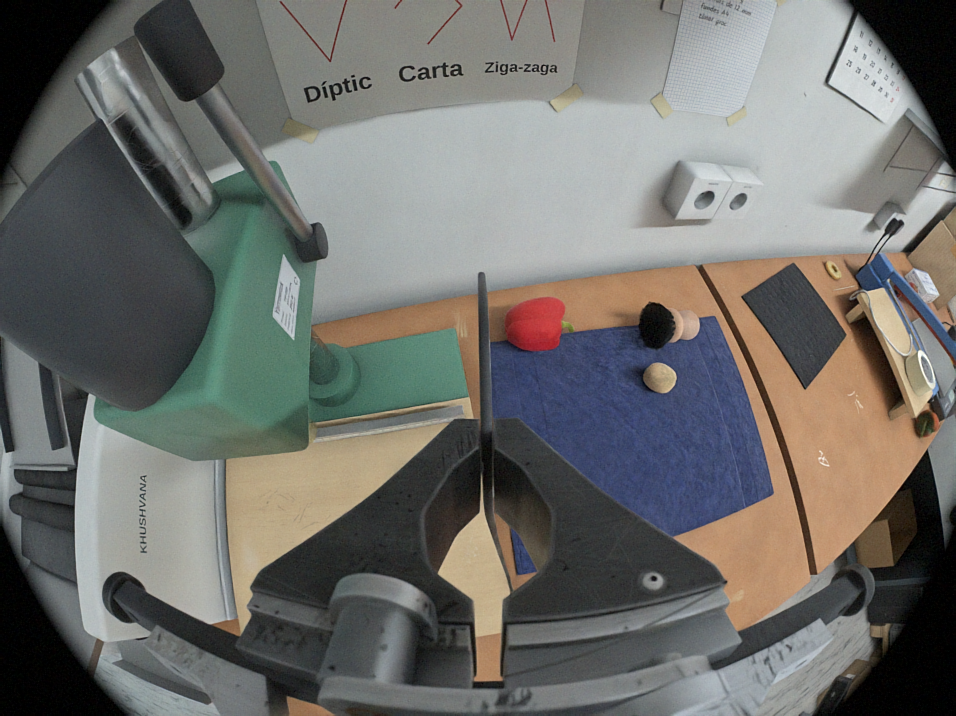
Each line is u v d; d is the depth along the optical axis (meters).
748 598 0.334
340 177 0.355
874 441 0.415
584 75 0.289
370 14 0.201
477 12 0.218
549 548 0.063
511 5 0.214
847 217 0.540
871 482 0.377
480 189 0.417
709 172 0.395
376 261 0.494
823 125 0.314
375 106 0.289
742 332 0.546
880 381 0.478
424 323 0.563
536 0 0.210
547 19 0.229
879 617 0.609
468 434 0.109
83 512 0.160
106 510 0.181
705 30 0.223
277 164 0.216
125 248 0.085
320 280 0.499
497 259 0.545
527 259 0.558
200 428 0.151
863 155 0.352
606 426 0.474
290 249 0.236
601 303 0.576
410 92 0.284
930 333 0.468
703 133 0.360
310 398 0.447
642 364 0.517
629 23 0.230
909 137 0.263
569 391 0.500
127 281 0.089
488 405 0.112
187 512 0.303
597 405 0.489
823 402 0.470
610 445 0.461
